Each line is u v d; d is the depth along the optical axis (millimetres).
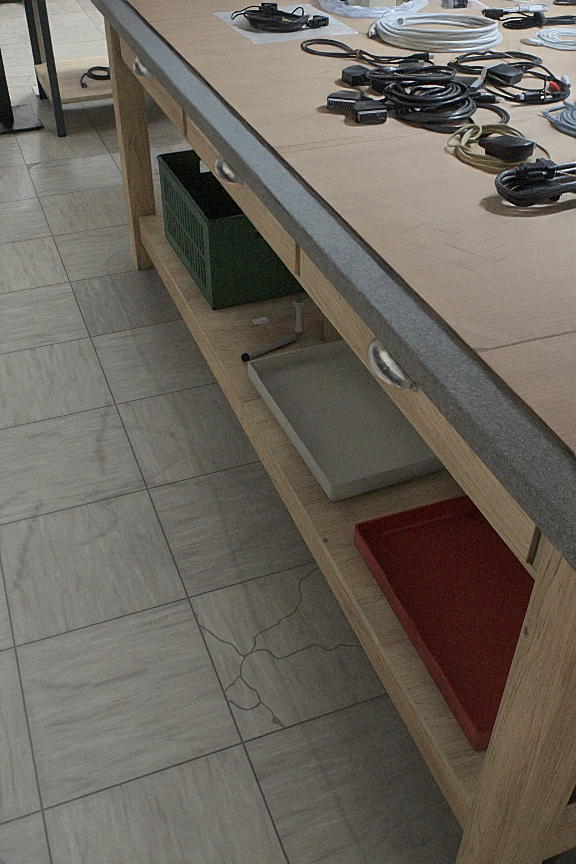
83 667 1402
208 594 1522
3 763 1270
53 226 2657
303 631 1460
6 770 1262
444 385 757
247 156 1164
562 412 715
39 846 1175
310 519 1437
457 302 853
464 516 1436
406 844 1179
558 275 897
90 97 3200
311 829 1195
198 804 1223
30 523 1658
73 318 2239
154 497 1715
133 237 2371
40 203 2788
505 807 919
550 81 1371
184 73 1451
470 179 1090
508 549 1378
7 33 4386
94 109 3489
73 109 3489
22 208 2758
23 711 1339
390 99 1267
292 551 1603
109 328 2202
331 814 1212
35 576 1554
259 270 1936
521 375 757
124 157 2227
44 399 1967
